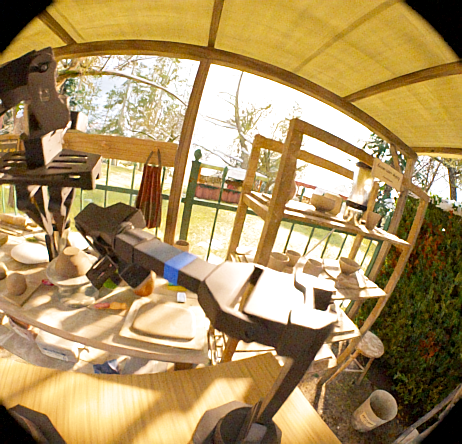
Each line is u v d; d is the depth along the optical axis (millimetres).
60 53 543
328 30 444
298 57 706
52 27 345
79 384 300
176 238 3343
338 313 1148
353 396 1008
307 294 175
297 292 185
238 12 480
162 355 453
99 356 829
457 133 549
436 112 544
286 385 181
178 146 877
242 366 514
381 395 806
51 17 290
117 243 224
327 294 185
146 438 242
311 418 345
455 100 366
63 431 165
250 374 488
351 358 1087
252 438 201
